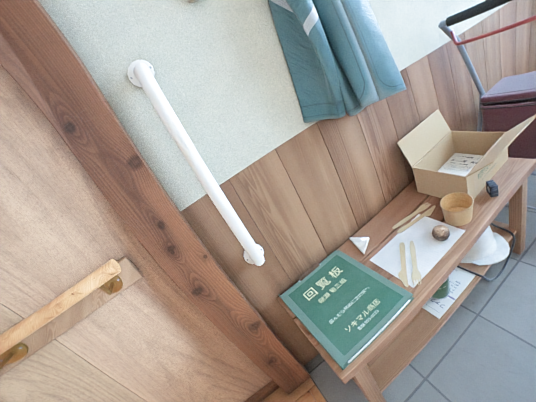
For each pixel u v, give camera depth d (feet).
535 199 3.300
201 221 2.116
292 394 2.781
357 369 1.630
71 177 1.632
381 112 2.684
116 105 1.667
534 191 3.414
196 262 1.967
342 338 1.799
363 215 2.873
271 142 2.228
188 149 1.716
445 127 2.934
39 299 1.683
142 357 2.124
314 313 2.126
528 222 3.075
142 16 1.601
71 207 1.668
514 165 2.379
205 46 1.831
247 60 1.988
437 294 2.440
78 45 1.484
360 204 2.816
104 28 1.523
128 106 1.703
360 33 1.859
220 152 2.064
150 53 1.683
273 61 2.078
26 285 1.631
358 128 2.591
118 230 1.846
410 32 2.652
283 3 1.863
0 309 1.597
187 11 1.715
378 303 1.903
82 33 1.478
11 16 1.209
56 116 1.376
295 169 2.381
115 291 1.858
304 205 2.504
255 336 2.365
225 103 1.996
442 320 2.320
